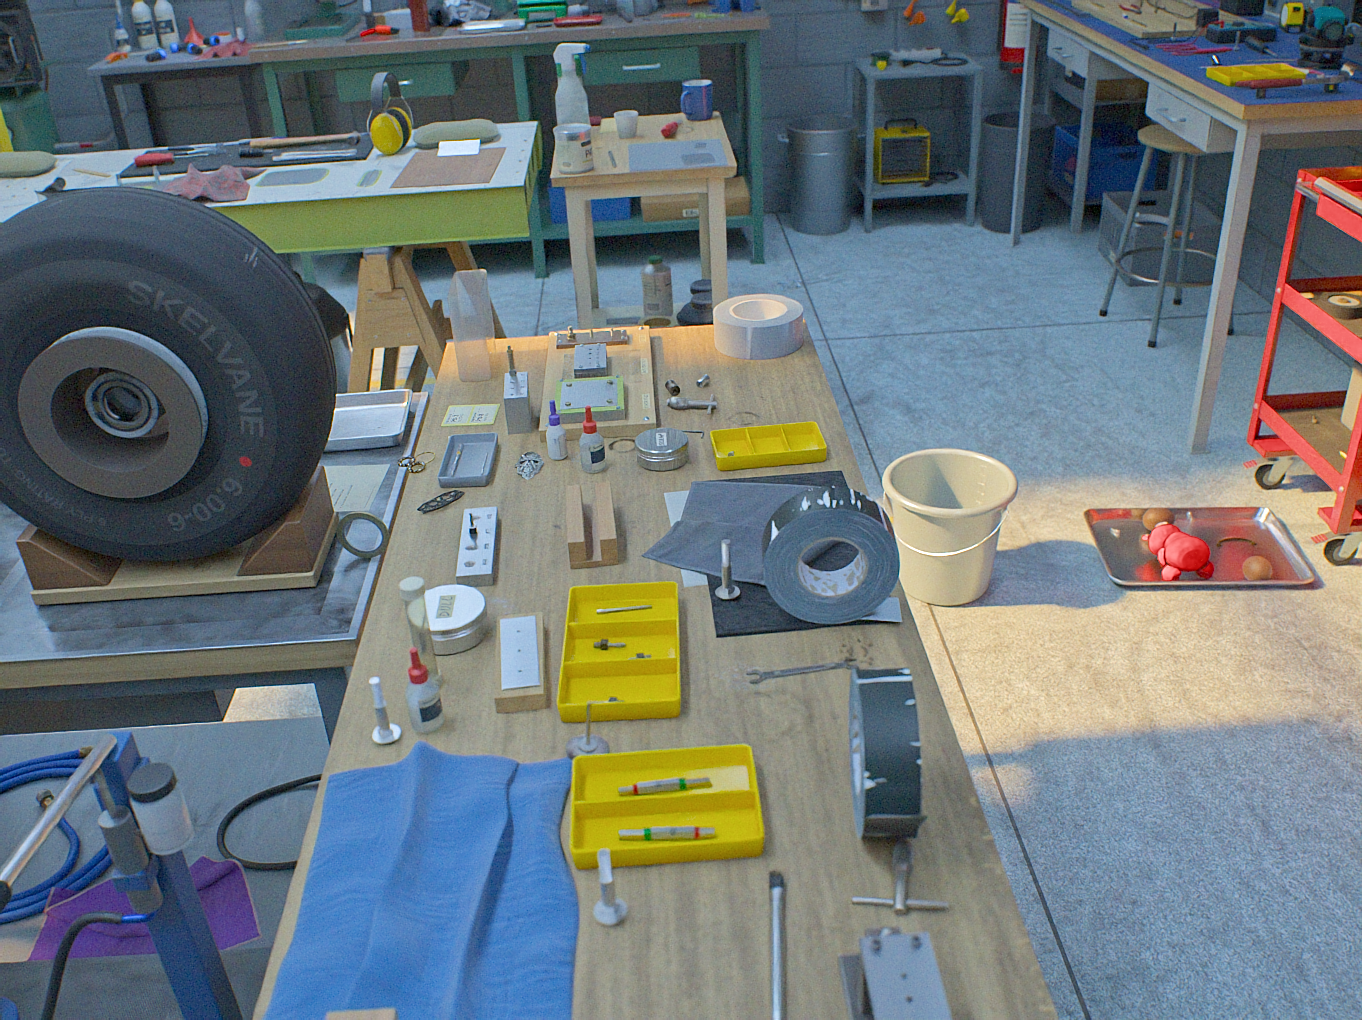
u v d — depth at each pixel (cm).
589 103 501.5
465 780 104.6
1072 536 296.2
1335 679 245.4
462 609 121.9
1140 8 385.3
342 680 144.4
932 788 101.7
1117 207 442.1
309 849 99.2
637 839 98.1
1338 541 276.1
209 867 189.3
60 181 296.2
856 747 99.4
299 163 305.2
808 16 488.4
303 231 283.9
